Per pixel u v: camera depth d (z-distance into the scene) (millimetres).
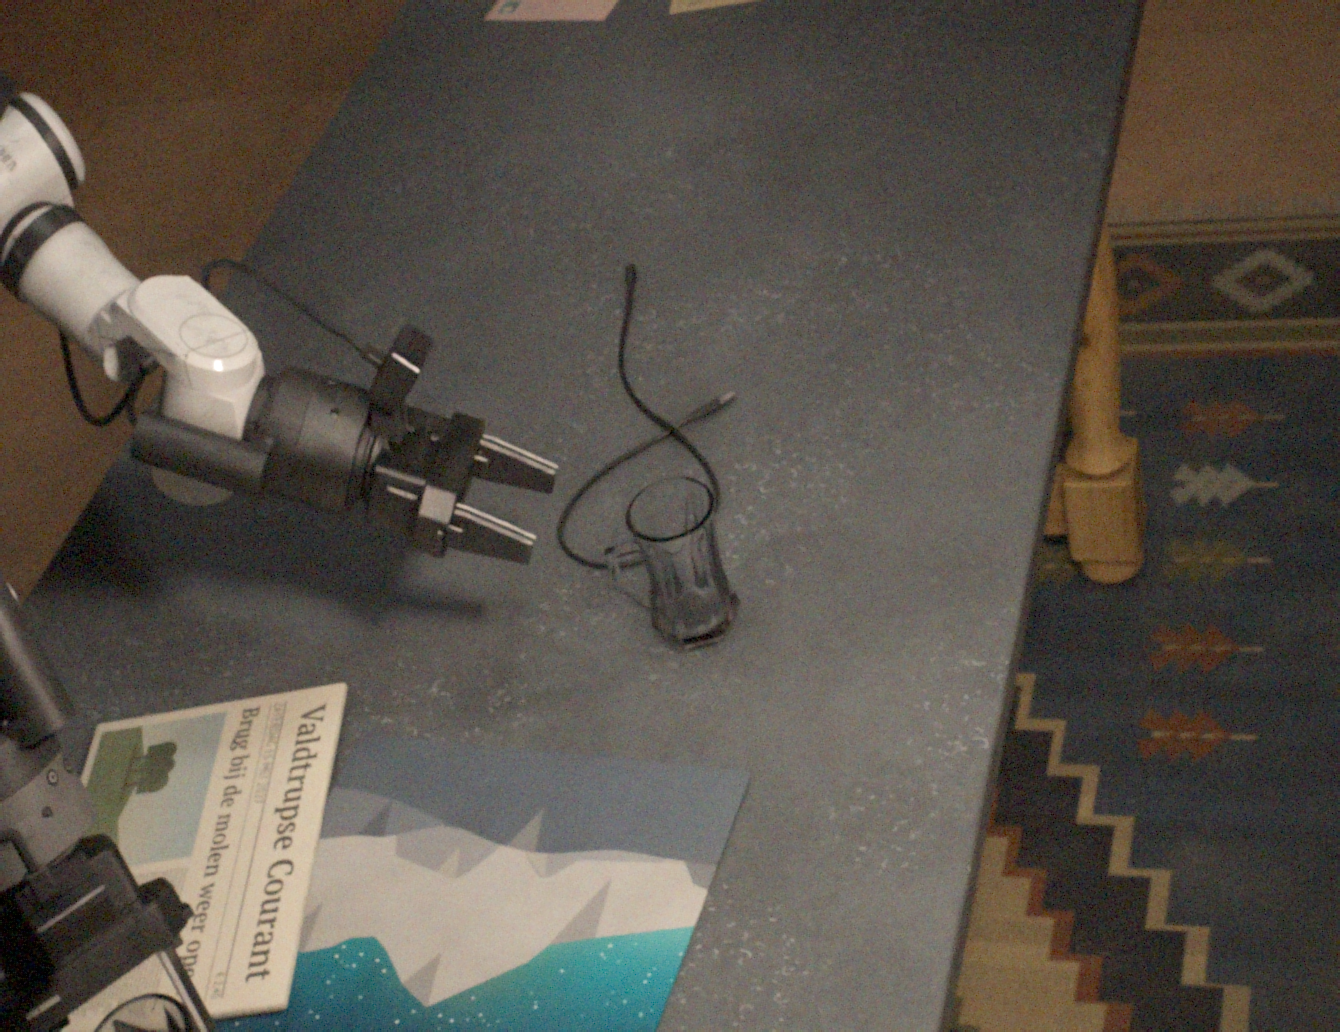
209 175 4107
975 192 2055
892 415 1842
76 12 4764
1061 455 3004
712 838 1540
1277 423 2957
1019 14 2274
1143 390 3066
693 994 1448
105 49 4598
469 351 2045
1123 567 2781
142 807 1678
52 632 1874
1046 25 2246
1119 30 2209
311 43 4413
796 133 2199
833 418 1856
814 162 2153
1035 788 2585
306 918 1568
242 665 1789
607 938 1495
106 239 4016
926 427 1821
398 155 2340
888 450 1810
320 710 1713
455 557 1831
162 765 1708
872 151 2145
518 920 1524
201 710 1745
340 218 2271
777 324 1971
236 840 1629
